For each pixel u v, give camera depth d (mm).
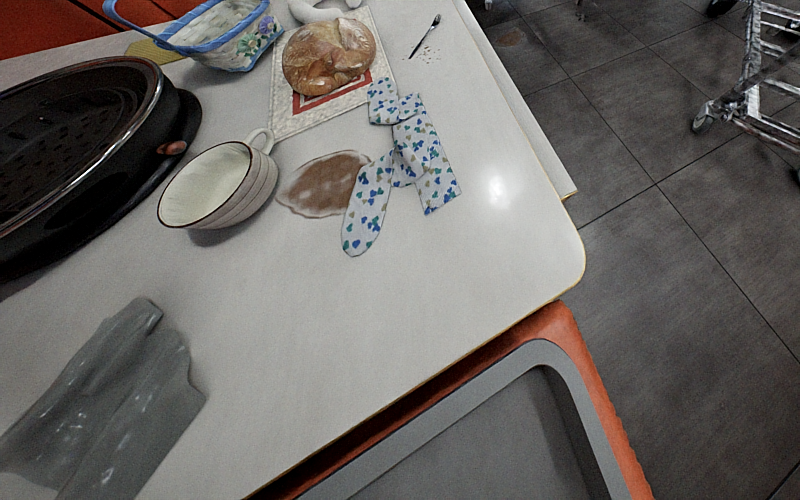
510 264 325
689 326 757
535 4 1869
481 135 445
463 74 540
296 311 303
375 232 352
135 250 350
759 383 683
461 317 294
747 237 895
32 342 294
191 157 438
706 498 578
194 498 225
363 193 386
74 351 288
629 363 714
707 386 683
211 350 284
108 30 1092
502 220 358
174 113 440
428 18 674
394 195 385
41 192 372
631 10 1778
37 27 891
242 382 268
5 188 378
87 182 331
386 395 259
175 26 518
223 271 331
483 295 306
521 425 399
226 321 299
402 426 323
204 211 364
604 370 708
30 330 301
